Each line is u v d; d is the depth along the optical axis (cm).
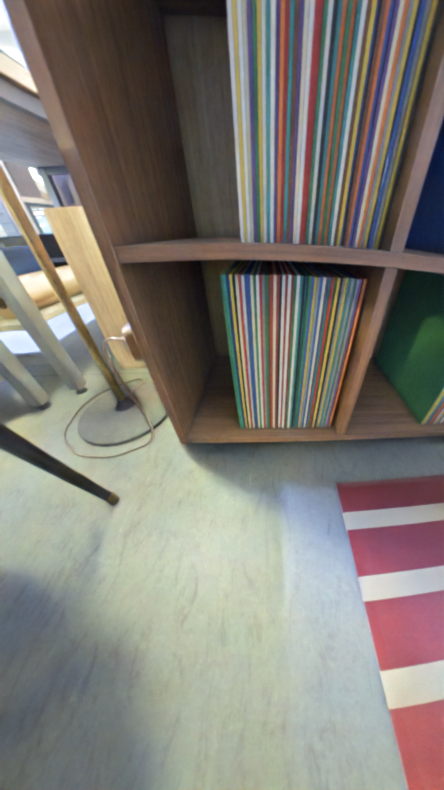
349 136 18.9
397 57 15.5
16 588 28.5
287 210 23.2
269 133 18.5
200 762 18.8
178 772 18.2
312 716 21.6
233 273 28.8
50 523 36.2
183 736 20.0
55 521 36.6
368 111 17.8
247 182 21.2
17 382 52.1
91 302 61.4
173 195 35.9
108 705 21.2
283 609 29.5
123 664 23.9
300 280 28.6
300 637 27.1
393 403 57.1
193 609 28.9
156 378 34.4
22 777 16.9
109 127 19.7
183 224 41.1
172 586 30.9
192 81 32.5
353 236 25.2
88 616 27.1
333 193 22.2
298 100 17.2
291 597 30.7
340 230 24.6
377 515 39.8
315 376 40.1
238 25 14.1
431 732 20.0
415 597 29.9
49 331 53.7
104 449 50.0
